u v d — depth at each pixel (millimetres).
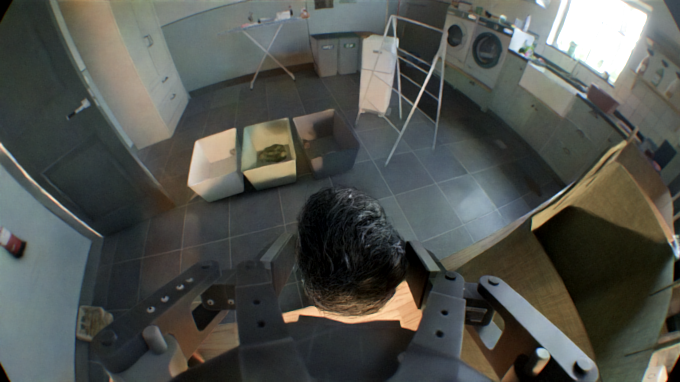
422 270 88
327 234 109
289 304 1060
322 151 1797
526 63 1491
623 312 93
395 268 100
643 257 110
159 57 1756
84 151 748
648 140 594
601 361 71
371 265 99
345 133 1654
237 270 75
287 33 2487
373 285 101
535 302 100
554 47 1371
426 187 1555
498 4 1789
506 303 54
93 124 697
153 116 1775
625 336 65
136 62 1328
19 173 423
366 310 97
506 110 1977
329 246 110
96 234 1147
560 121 1349
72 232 881
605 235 188
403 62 3326
